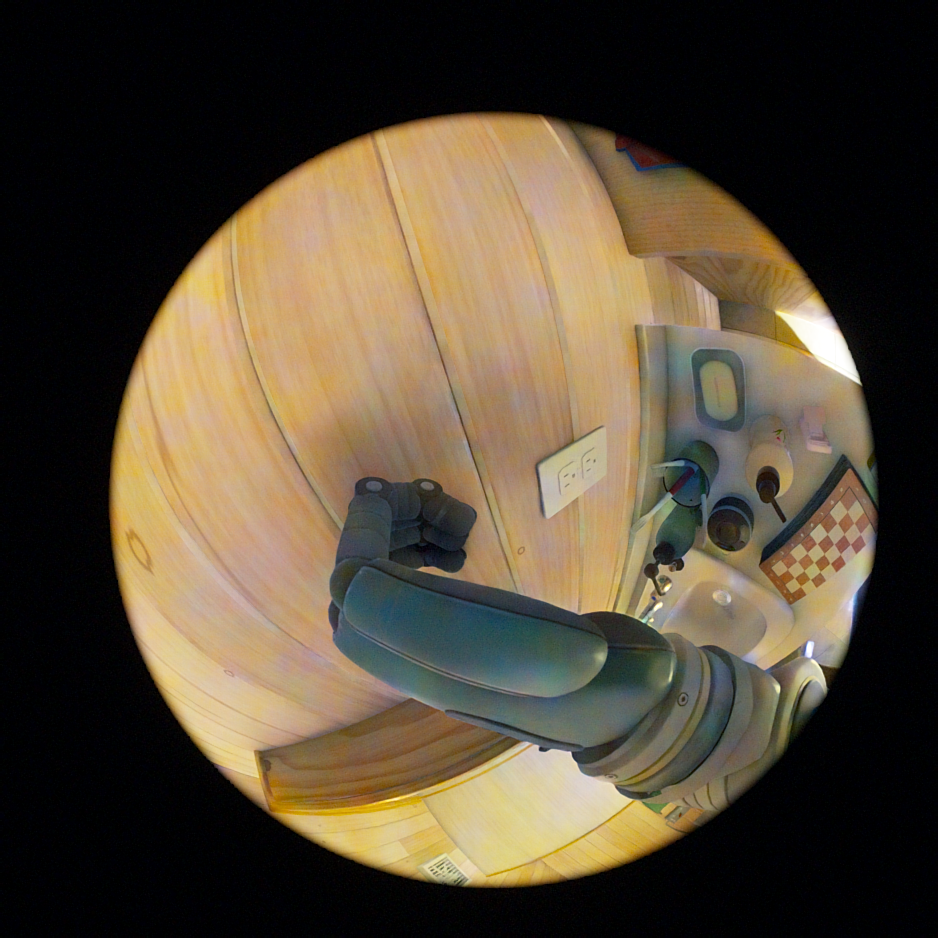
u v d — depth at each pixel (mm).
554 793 689
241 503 105
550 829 453
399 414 151
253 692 132
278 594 138
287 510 128
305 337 95
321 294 87
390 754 203
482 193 90
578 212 130
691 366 245
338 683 202
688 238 102
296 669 164
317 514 142
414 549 124
